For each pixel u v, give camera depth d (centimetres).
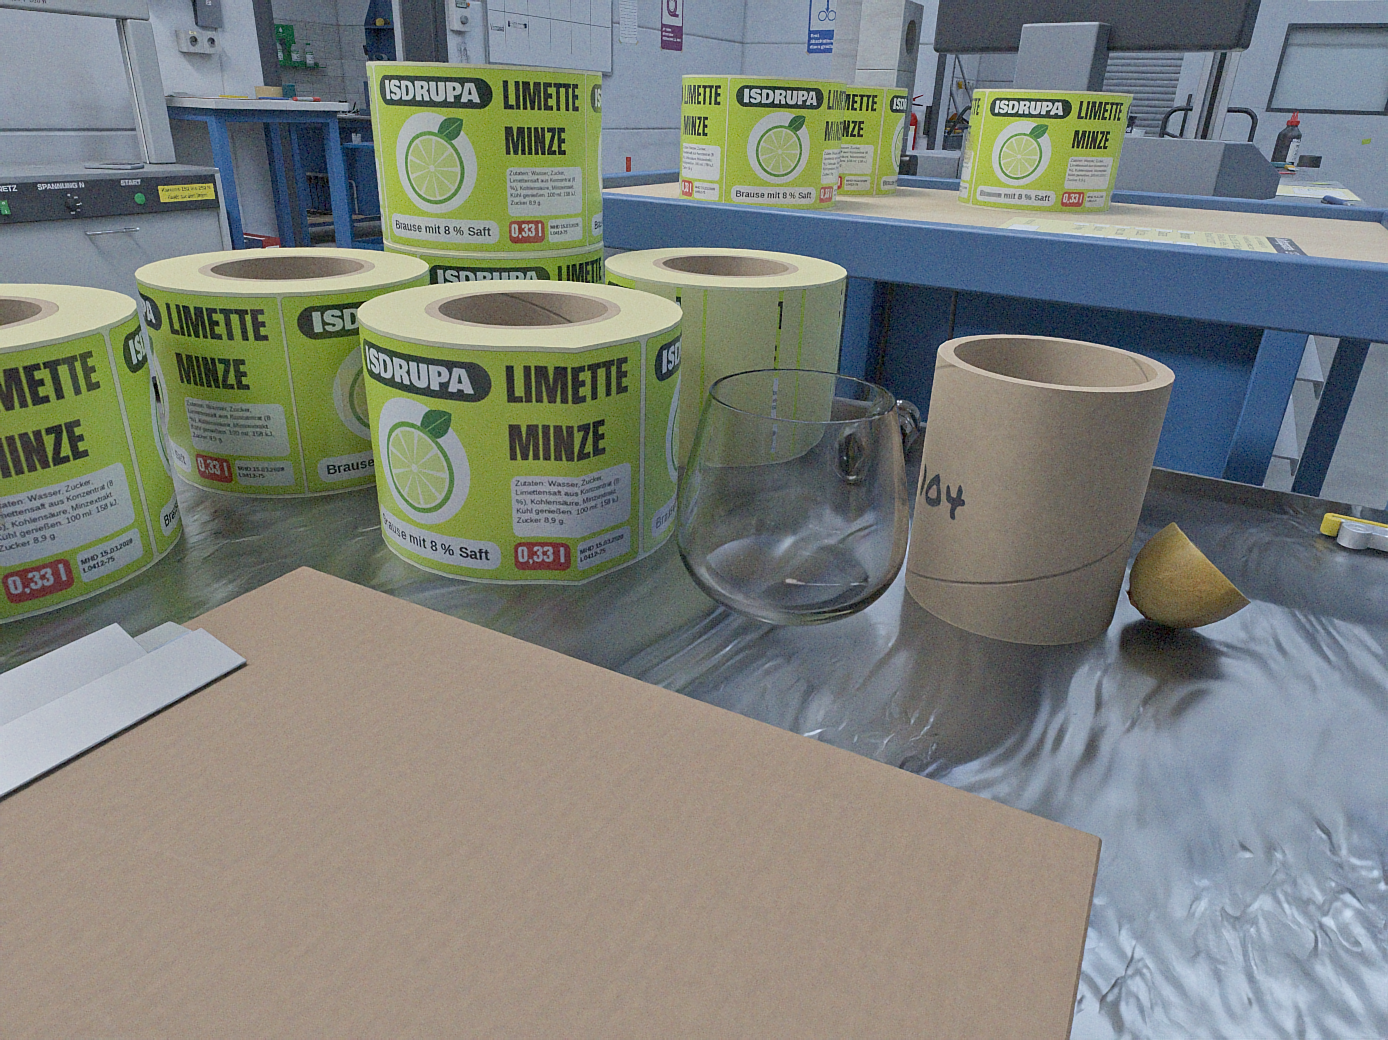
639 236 74.0
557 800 27.0
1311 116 565.7
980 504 35.4
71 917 22.7
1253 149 110.3
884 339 126.0
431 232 55.5
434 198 54.6
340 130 692.8
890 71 110.9
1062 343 39.5
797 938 22.8
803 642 36.1
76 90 332.2
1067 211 85.5
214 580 39.0
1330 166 569.3
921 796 27.8
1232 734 31.6
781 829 26.3
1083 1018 21.4
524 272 56.4
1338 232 79.3
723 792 27.6
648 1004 21.0
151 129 324.3
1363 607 40.4
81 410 35.5
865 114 91.8
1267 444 113.0
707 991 21.4
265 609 36.4
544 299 45.5
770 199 77.9
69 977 21.1
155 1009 20.5
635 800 27.2
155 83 321.9
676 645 35.6
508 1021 20.5
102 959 21.6
